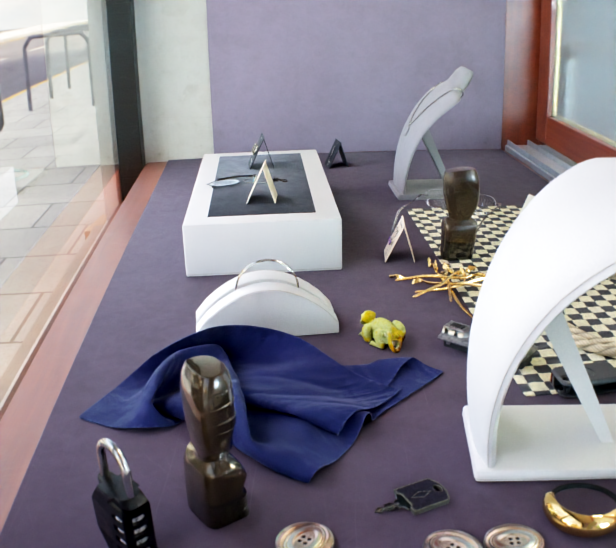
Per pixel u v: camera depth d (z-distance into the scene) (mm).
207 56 1539
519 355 495
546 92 1558
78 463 589
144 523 467
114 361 754
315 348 732
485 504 533
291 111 1592
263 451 576
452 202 971
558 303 466
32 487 558
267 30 1523
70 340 809
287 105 1586
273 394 661
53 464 587
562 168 1448
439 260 1001
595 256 453
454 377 710
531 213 554
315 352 728
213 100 1571
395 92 1591
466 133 1635
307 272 971
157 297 906
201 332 734
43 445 613
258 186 1103
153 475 575
